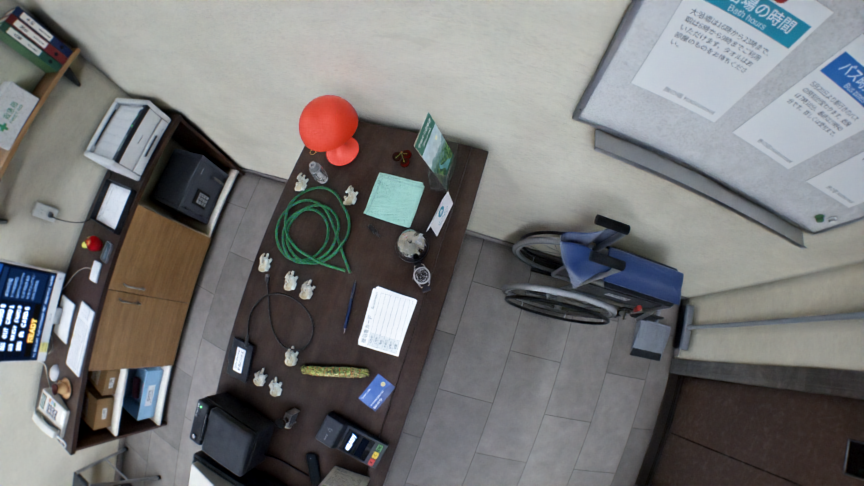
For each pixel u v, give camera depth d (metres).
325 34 0.616
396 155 0.869
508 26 0.486
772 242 0.709
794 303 0.787
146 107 1.016
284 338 0.769
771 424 0.762
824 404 0.572
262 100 0.975
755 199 0.576
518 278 1.694
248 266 1.748
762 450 0.748
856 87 0.219
